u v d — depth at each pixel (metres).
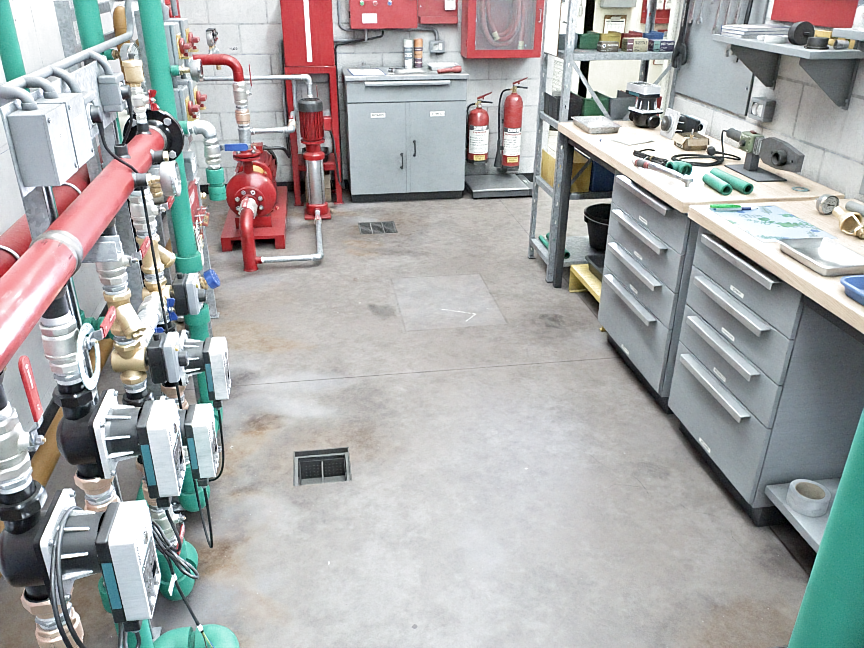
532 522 2.335
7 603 2.031
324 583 2.102
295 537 2.271
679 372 2.643
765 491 2.230
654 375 2.848
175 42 2.292
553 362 3.267
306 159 4.908
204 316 2.549
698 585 2.105
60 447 1.288
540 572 2.145
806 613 0.521
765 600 2.058
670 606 2.037
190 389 3.046
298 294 3.917
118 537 1.044
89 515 1.080
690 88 3.516
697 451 2.672
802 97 2.738
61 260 1.174
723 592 2.082
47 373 2.809
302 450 2.678
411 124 5.174
